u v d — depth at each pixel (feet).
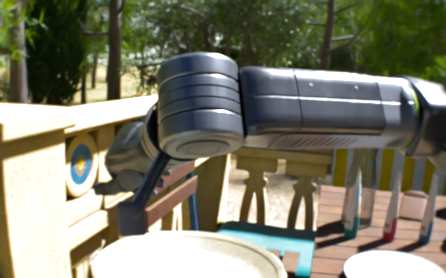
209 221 7.531
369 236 3.123
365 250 2.847
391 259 2.577
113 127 3.943
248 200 7.557
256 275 3.262
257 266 3.352
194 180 5.095
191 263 3.524
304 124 1.128
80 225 3.329
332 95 1.175
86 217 3.523
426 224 2.891
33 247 2.512
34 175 2.499
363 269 2.475
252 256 3.468
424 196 3.609
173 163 1.295
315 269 2.551
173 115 1.062
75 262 3.464
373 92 1.219
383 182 6.754
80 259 3.546
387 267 2.510
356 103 1.190
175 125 1.052
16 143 2.301
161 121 1.113
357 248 2.885
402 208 3.584
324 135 1.167
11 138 2.171
